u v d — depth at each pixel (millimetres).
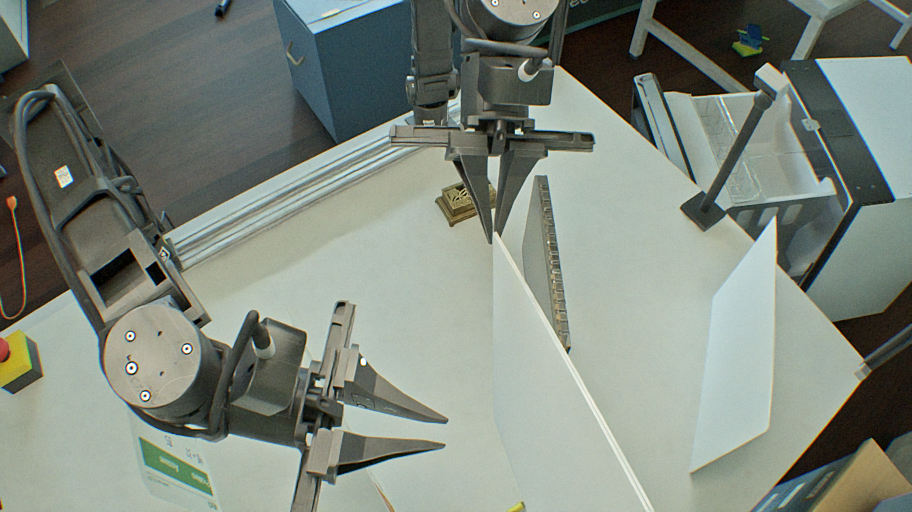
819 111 1195
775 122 1390
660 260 847
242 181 1950
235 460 679
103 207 376
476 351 768
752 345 596
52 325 776
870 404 1477
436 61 803
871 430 1431
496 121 430
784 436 690
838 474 690
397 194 915
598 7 2270
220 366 348
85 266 354
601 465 276
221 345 360
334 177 908
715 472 669
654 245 862
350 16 1667
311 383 392
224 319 790
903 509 563
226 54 2365
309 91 2038
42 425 686
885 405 1471
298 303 806
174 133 2094
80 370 738
